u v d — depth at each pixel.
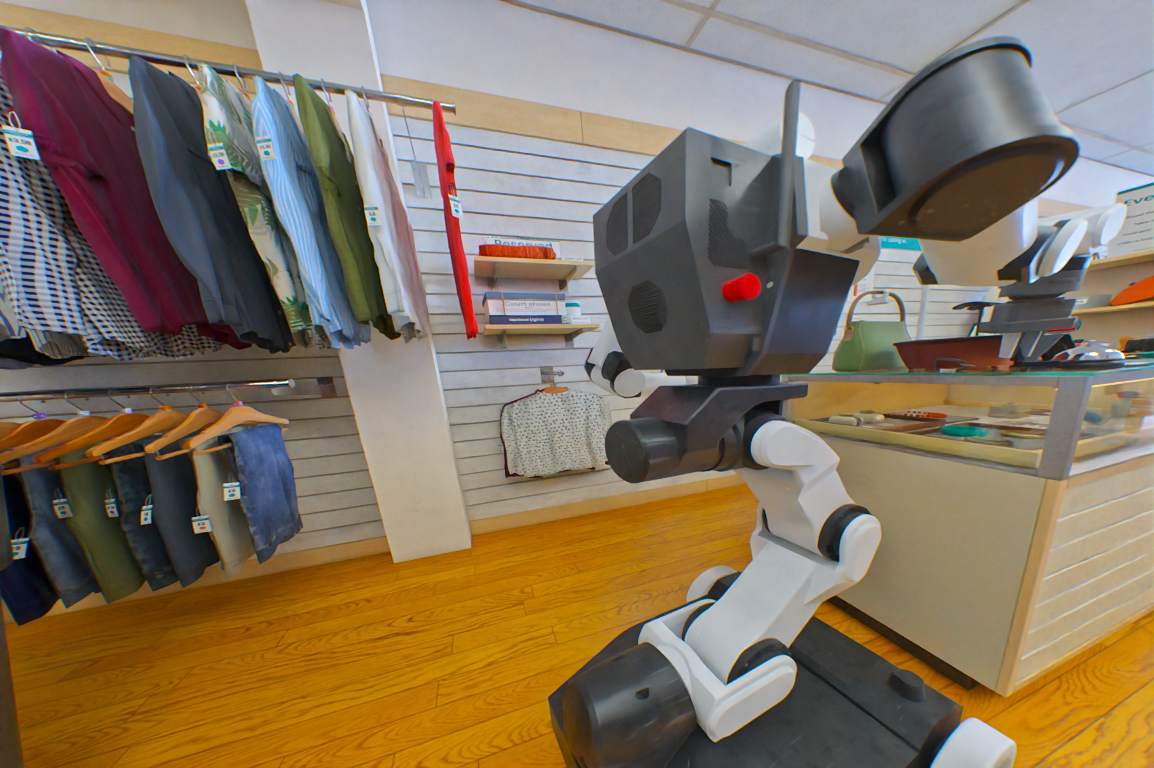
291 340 1.008
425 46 1.244
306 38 1.045
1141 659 0.830
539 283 1.515
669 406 0.480
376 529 1.502
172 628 1.114
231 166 0.679
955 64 0.273
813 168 0.355
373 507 1.480
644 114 1.531
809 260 0.383
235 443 0.904
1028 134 0.233
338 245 0.803
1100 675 0.795
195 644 1.039
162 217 0.654
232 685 0.889
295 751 0.722
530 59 1.354
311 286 0.751
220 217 0.755
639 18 1.378
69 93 0.661
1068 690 0.765
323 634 1.052
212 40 1.077
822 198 0.357
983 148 0.244
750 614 0.640
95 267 0.737
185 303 0.845
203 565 0.931
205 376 1.218
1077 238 0.413
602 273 0.494
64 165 0.624
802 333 0.428
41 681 0.933
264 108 0.675
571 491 1.766
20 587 0.799
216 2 1.064
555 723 0.646
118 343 0.796
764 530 0.767
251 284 0.831
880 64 1.656
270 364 1.270
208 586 1.339
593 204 1.522
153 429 0.867
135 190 0.753
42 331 0.704
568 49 1.389
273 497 1.012
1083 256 0.540
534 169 1.419
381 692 0.847
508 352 1.531
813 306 0.416
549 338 1.576
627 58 1.464
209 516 0.884
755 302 0.395
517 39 1.328
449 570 1.363
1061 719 0.707
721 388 0.443
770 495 0.639
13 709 0.523
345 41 1.074
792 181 0.333
